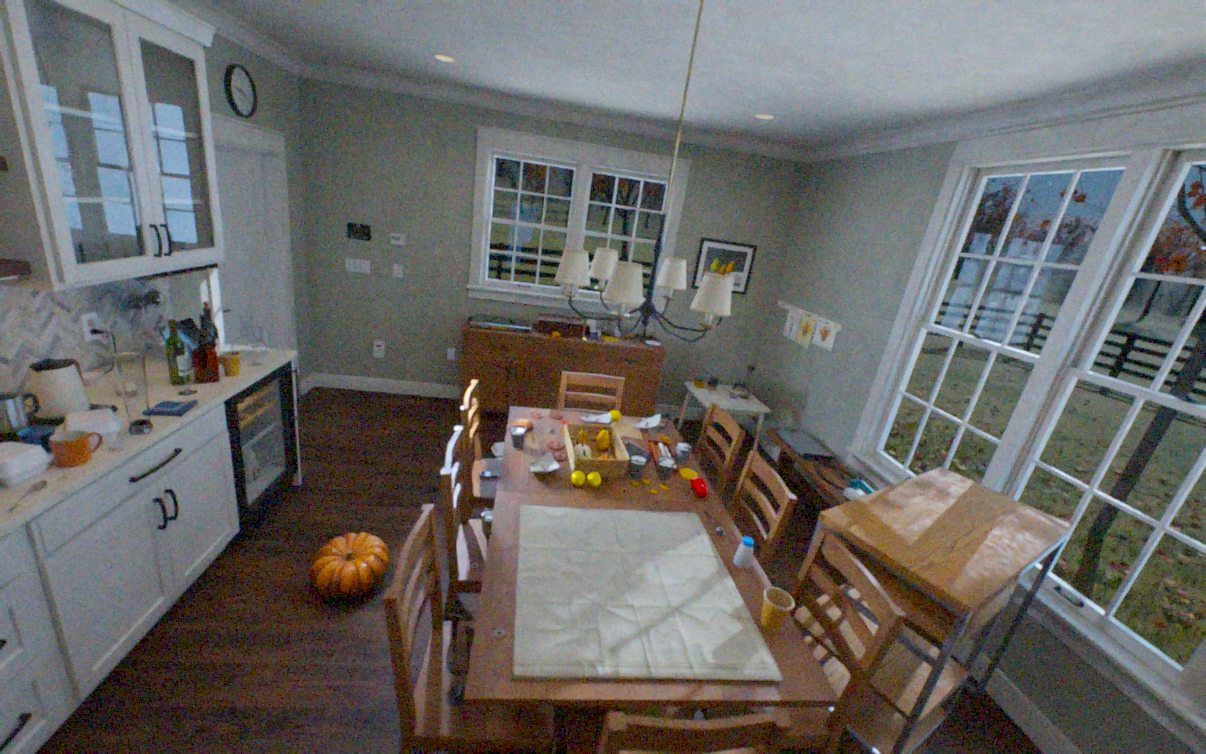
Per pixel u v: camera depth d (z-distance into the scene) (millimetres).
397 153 4010
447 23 2429
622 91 3246
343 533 2741
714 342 4845
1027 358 2356
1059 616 2023
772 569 2961
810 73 2389
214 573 2353
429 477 3394
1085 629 1954
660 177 4361
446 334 4556
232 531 2399
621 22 2102
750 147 4237
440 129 3981
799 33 1953
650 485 2245
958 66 2049
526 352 4196
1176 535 1774
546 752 1419
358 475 3299
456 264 4352
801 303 4277
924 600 1548
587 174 4195
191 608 2154
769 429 3937
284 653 2014
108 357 2306
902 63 2103
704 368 4930
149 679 1841
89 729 1657
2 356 1840
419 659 2072
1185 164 1876
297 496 2996
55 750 1587
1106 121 2054
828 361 3813
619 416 2871
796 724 1550
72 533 1521
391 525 2862
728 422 2696
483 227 4268
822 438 3792
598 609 1485
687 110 3511
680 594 1593
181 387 2195
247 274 3563
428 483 3323
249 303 3606
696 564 1741
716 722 1011
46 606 1480
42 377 1722
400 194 4116
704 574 1696
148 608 1892
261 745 1683
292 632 2111
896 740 1754
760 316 4800
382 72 3714
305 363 4388
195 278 2856
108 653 1715
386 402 4460
